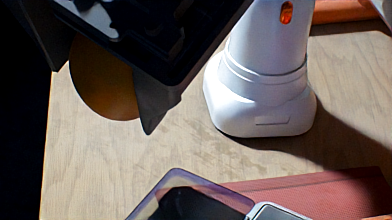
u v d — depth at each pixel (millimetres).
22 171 2023
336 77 797
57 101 746
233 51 723
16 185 1994
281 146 734
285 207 686
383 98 784
